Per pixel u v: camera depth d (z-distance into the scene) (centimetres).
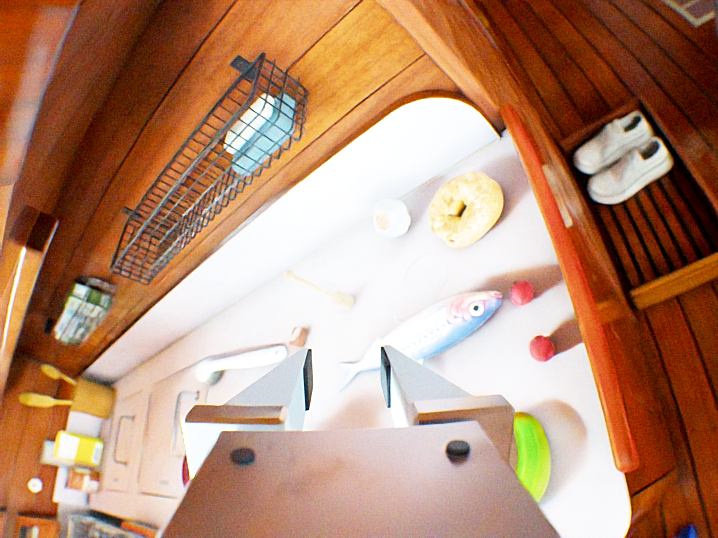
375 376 46.8
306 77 41.4
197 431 10.9
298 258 67.8
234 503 7.1
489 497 7.1
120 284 76.0
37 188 21.0
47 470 106.2
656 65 125.5
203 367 71.2
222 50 37.8
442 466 8.4
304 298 63.4
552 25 173.0
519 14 193.7
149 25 34.4
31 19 6.9
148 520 74.0
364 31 37.1
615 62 139.8
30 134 10.4
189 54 37.7
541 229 38.8
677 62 119.2
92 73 18.9
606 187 116.7
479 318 36.7
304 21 35.9
